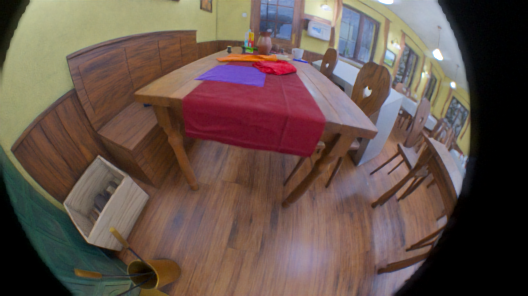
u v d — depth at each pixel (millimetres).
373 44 1623
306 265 392
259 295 271
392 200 522
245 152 1158
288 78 508
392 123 618
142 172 675
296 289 265
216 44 2601
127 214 516
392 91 551
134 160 595
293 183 900
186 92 368
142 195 676
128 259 335
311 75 622
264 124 307
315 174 485
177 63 1419
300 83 470
